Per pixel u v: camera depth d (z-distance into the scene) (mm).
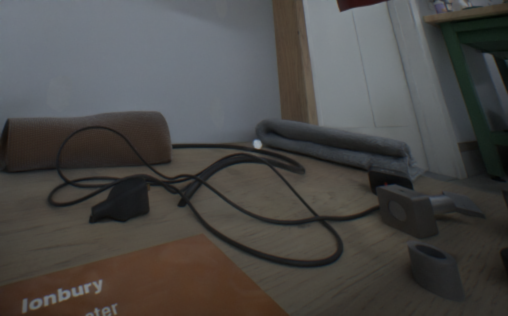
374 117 1138
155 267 156
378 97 1204
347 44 1200
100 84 512
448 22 1446
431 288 162
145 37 591
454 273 161
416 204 233
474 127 1277
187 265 160
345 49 1179
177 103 584
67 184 285
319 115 799
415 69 1395
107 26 553
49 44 487
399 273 178
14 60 451
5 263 162
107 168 352
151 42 595
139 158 371
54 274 145
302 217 249
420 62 1383
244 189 310
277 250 194
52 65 479
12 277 151
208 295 138
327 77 1048
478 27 1348
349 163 436
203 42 671
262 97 719
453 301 156
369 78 1212
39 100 453
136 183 238
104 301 130
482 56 1982
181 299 134
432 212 239
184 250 174
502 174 1174
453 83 1502
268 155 487
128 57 557
